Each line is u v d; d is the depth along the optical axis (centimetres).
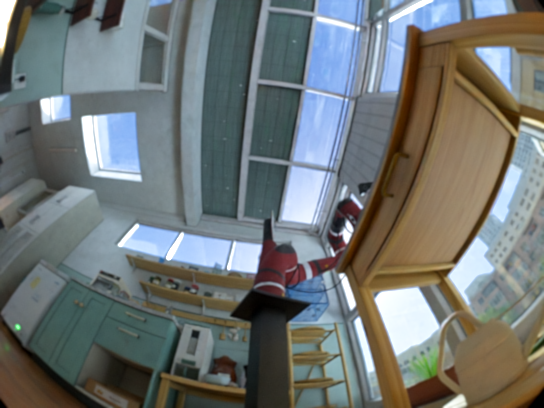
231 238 278.7
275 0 155.7
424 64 25.5
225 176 274.8
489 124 24.0
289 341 111.4
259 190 283.0
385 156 39.3
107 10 59.3
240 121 237.1
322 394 98.6
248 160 260.0
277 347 49.0
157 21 151.2
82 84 76.8
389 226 38.5
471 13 30.1
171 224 275.3
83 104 195.0
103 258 183.9
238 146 253.4
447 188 33.0
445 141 27.9
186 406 77.5
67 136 217.5
